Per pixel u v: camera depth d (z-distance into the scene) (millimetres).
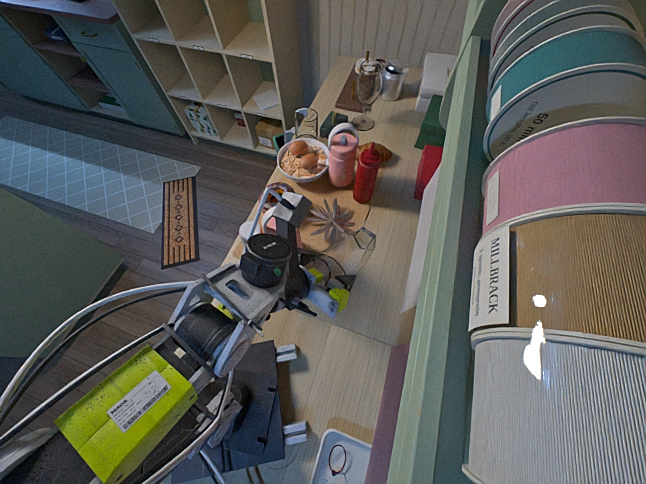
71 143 2232
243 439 466
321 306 377
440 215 236
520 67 220
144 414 212
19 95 2593
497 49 299
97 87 2008
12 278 1096
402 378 353
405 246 688
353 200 761
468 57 331
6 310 1108
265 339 588
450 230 212
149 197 1928
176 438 306
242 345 271
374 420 511
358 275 654
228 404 402
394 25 1288
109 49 1592
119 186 1987
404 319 600
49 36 1844
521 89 205
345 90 982
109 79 1838
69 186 2002
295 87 1636
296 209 335
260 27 1456
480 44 360
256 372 519
